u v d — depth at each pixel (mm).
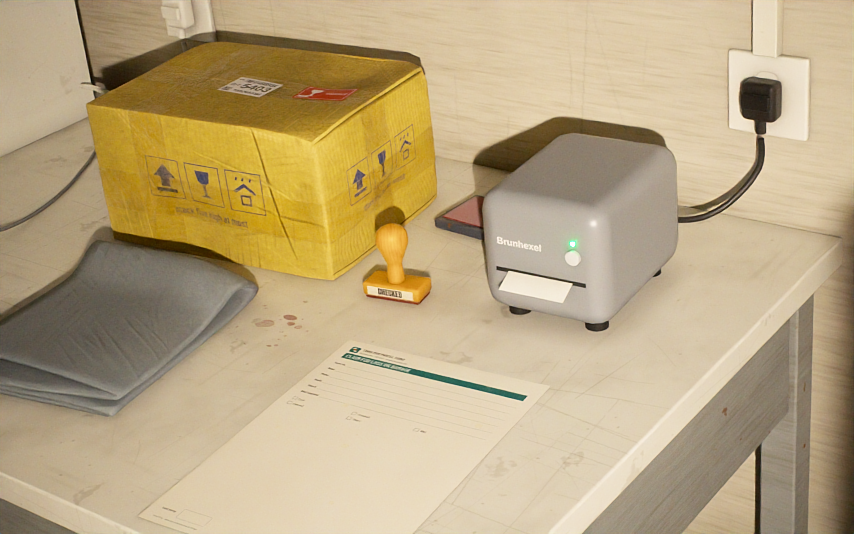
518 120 1667
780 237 1491
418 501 1151
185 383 1346
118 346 1368
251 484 1193
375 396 1294
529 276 1348
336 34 1780
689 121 1533
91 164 1839
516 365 1320
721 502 1723
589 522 1151
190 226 1573
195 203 1549
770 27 1415
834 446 1594
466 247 1537
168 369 1361
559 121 1633
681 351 1314
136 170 1567
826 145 1450
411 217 1604
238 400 1311
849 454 1587
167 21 1904
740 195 1487
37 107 1920
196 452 1243
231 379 1344
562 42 1587
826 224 1486
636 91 1556
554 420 1236
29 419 1315
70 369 1340
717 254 1471
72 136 1932
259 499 1173
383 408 1276
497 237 1350
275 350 1384
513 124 1674
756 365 1436
